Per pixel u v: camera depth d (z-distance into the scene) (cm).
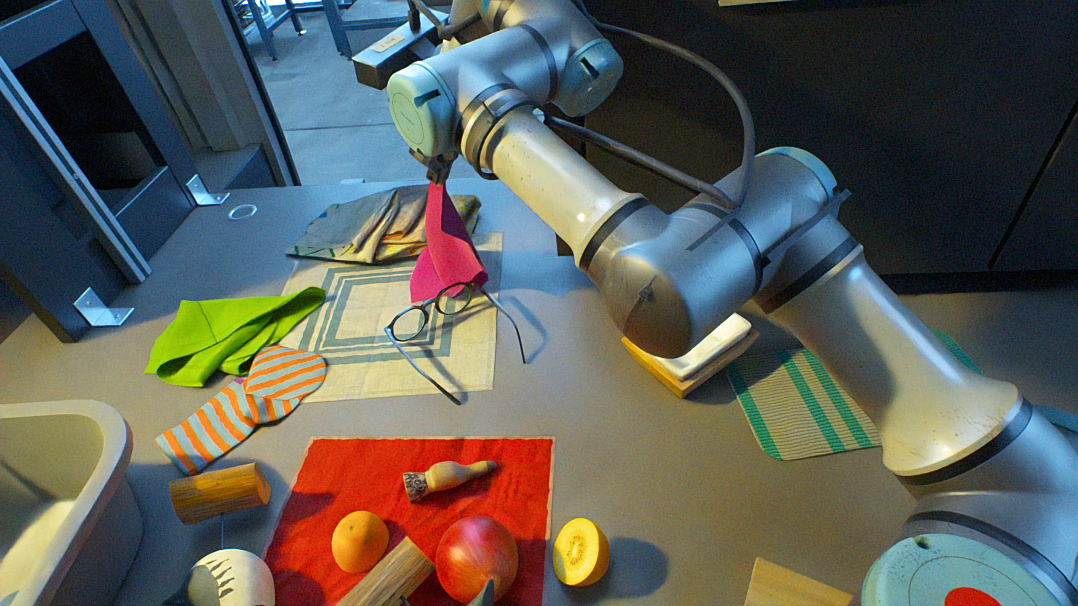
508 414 66.1
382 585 47.4
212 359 73.9
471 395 68.6
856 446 58.8
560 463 60.9
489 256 87.5
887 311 36.3
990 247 66.3
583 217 36.6
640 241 34.6
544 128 39.7
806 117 57.3
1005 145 58.0
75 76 117.5
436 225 75.1
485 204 98.3
